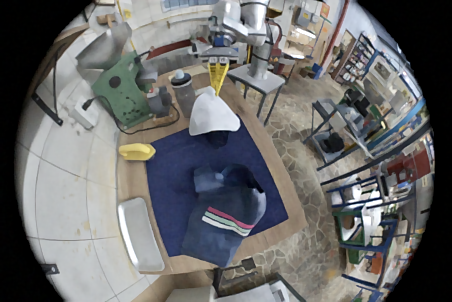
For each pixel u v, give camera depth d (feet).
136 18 1.360
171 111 1.506
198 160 1.332
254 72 2.251
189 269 0.929
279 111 5.255
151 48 1.180
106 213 0.909
